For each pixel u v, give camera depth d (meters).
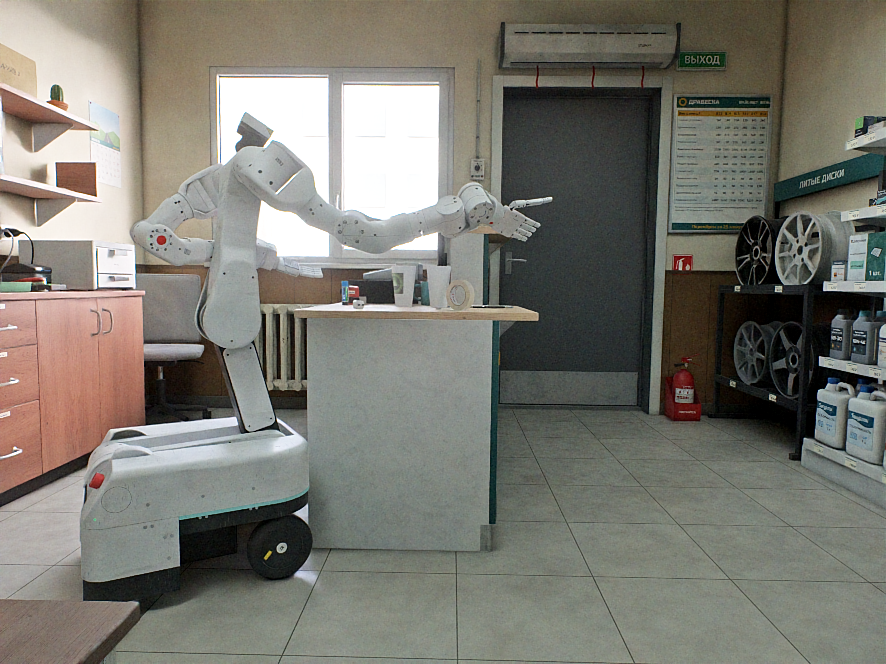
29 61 2.515
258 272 3.937
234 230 1.738
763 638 1.435
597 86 3.788
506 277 4.064
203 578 1.695
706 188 3.824
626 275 4.046
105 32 3.465
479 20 3.784
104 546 1.449
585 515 2.195
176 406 3.554
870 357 2.491
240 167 1.620
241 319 1.716
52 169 3.023
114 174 3.568
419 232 1.664
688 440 3.293
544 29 3.586
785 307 3.718
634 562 1.824
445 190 3.859
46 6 2.963
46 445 2.384
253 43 3.824
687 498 2.385
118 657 1.334
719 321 3.816
